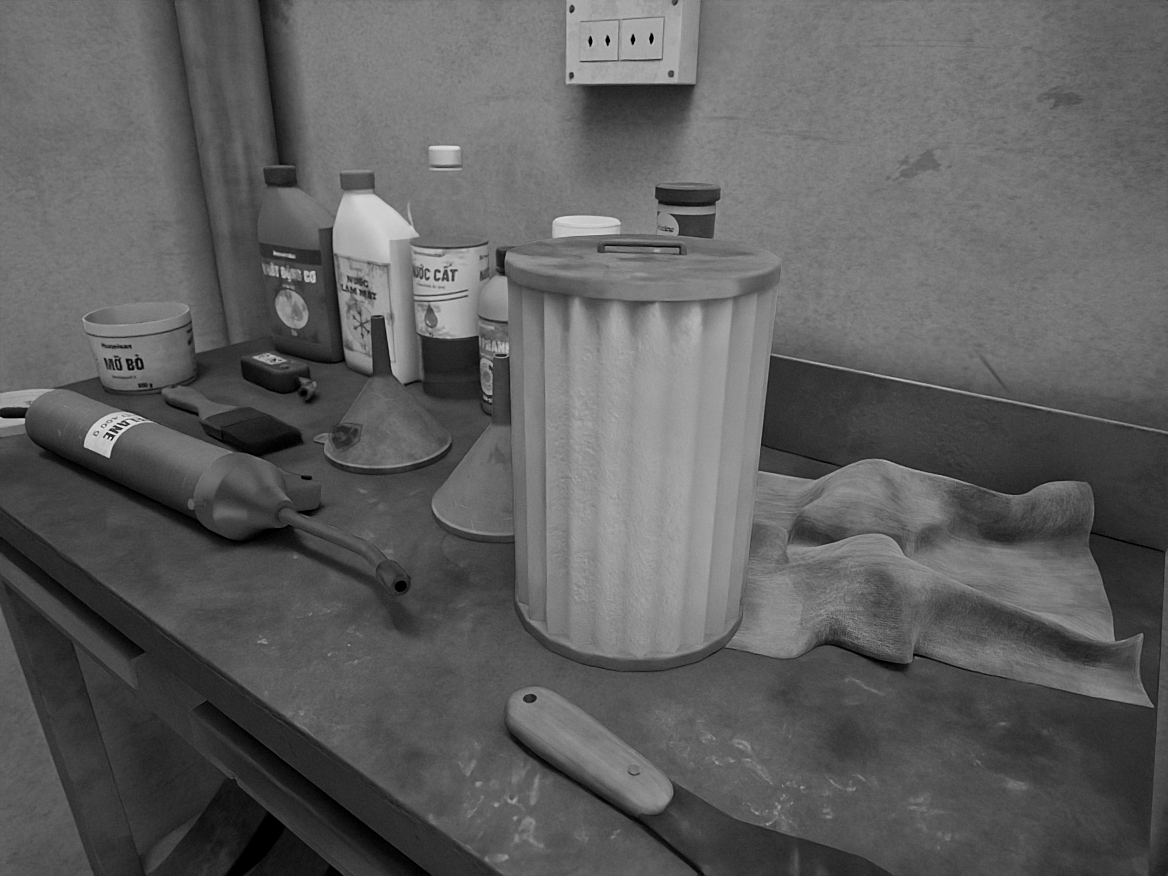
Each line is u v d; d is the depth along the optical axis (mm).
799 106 646
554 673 434
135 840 1223
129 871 1002
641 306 360
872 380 650
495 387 570
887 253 641
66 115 909
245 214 1017
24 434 736
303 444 723
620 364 370
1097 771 372
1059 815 348
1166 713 621
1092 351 575
